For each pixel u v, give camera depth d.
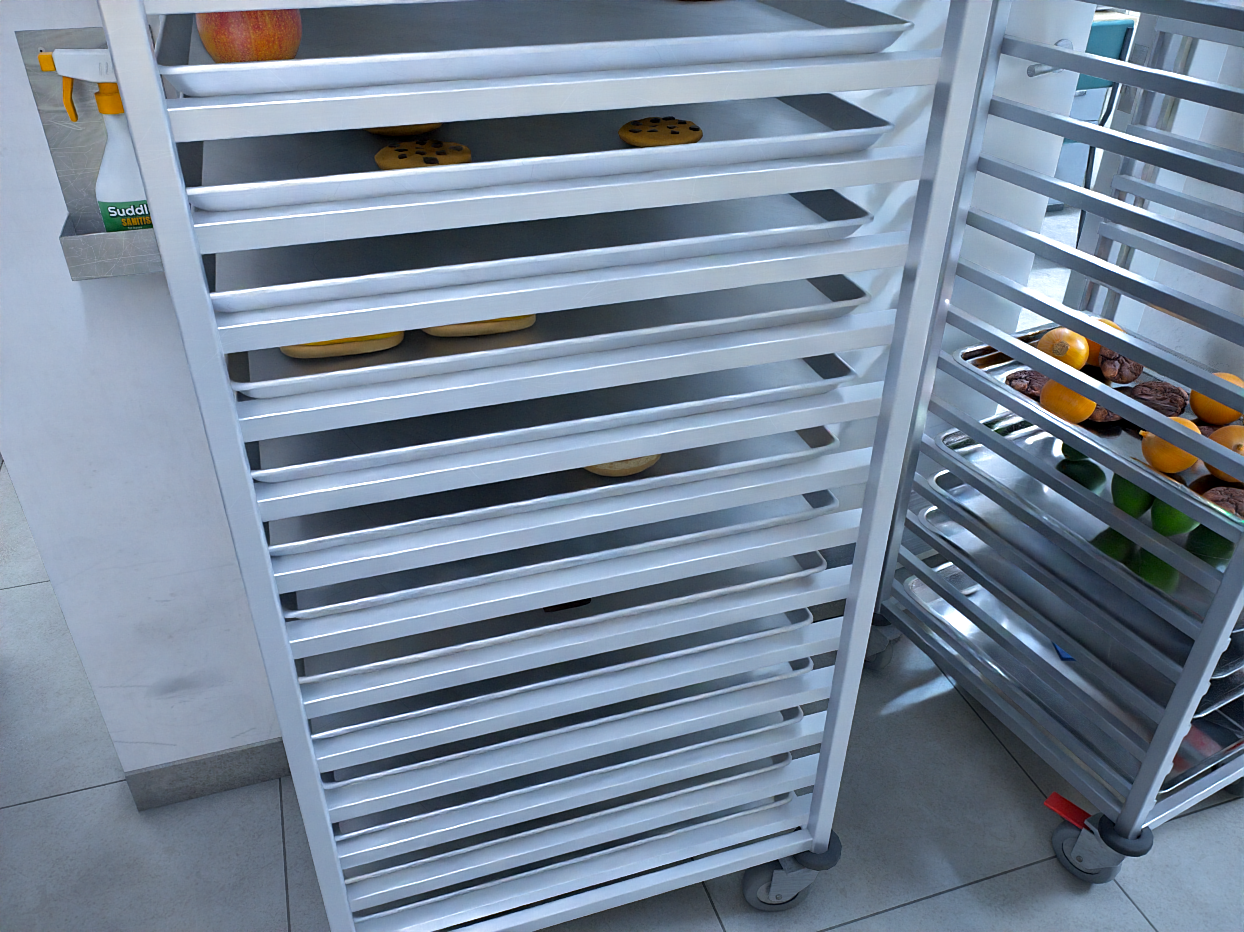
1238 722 1.603
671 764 1.256
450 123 0.968
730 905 1.507
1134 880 1.547
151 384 1.280
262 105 0.709
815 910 1.501
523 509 0.989
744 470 1.054
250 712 1.609
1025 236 1.347
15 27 1.039
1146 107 1.508
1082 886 1.538
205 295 0.744
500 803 1.205
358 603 0.977
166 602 1.454
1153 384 1.519
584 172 0.827
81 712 1.814
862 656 1.211
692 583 1.164
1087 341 1.564
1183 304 1.173
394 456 0.907
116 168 1.078
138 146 0.678
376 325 0.821
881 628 1.824
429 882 1.215
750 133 0.946
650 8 1.032
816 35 0.820
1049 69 1.564
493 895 1.286
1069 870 1.552
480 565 1.059
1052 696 1.662
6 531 2.257
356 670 1.015
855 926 1.480
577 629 1.100
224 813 1.636
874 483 1.077
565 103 0.774
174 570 1.431
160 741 1.583
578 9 1.024
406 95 0.735
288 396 0.859
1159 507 1.427
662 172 0.849
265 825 1.618
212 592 1.470
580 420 0.942
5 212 1.126
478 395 0.885
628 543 1.092
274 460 0.924
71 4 1.044
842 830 1.618
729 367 0.953
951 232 1.432
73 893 1.515
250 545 0.867
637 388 1.042
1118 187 1.564
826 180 0.881
